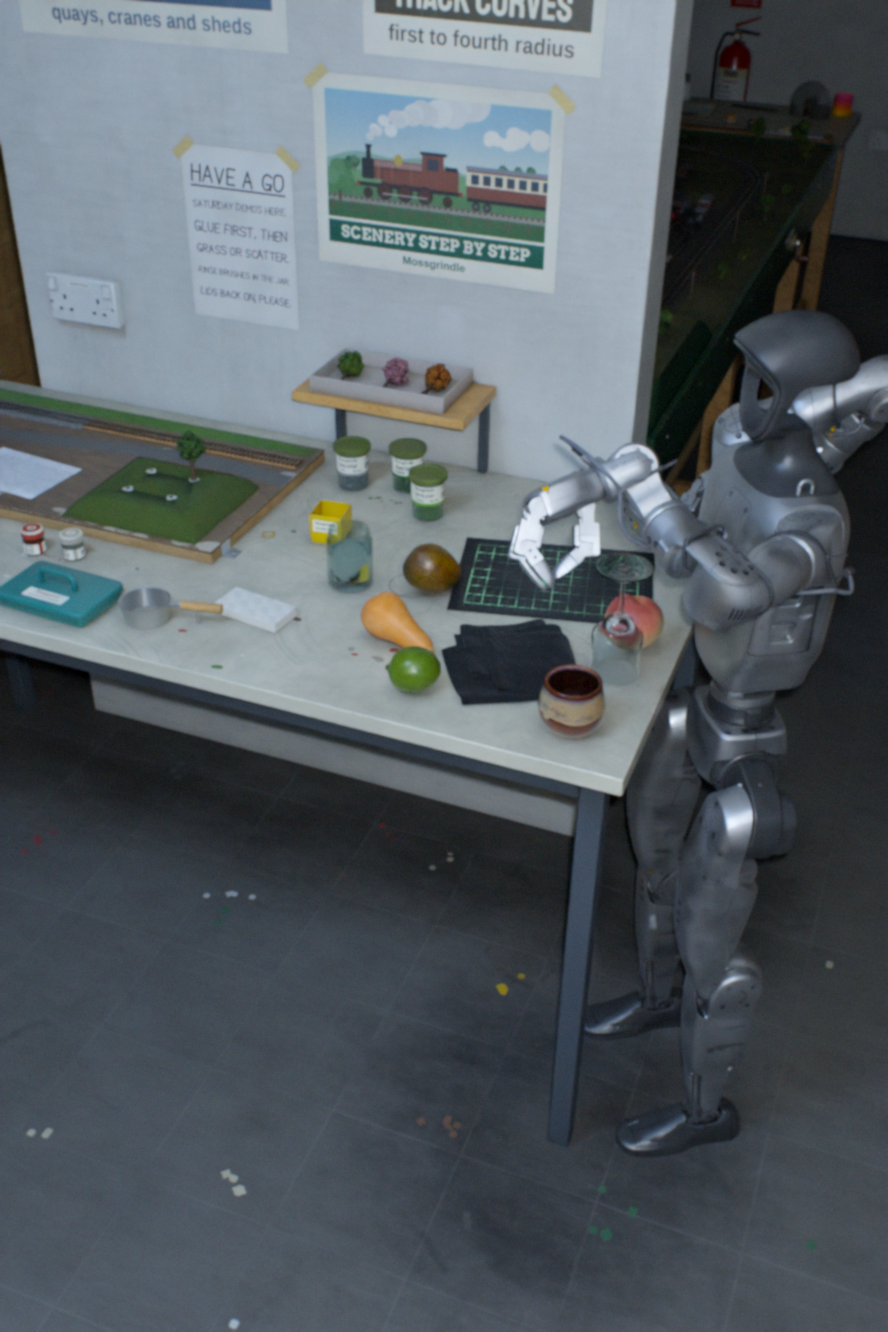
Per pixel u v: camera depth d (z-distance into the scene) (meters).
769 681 1.703
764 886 2.617
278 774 2.881
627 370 2.150
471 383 2.239
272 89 2.121
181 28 2.122
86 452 2.312
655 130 1.939
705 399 2.769
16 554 2.059
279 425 2.458
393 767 2.811
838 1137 2.138
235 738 2.943
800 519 1.488
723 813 1.733
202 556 2.040
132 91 2.213
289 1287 1.912
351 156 2.130
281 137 2.159
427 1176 2.066
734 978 1.901
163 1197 2.028
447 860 2.664
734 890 1.777
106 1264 1.936
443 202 2.113
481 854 2.680
